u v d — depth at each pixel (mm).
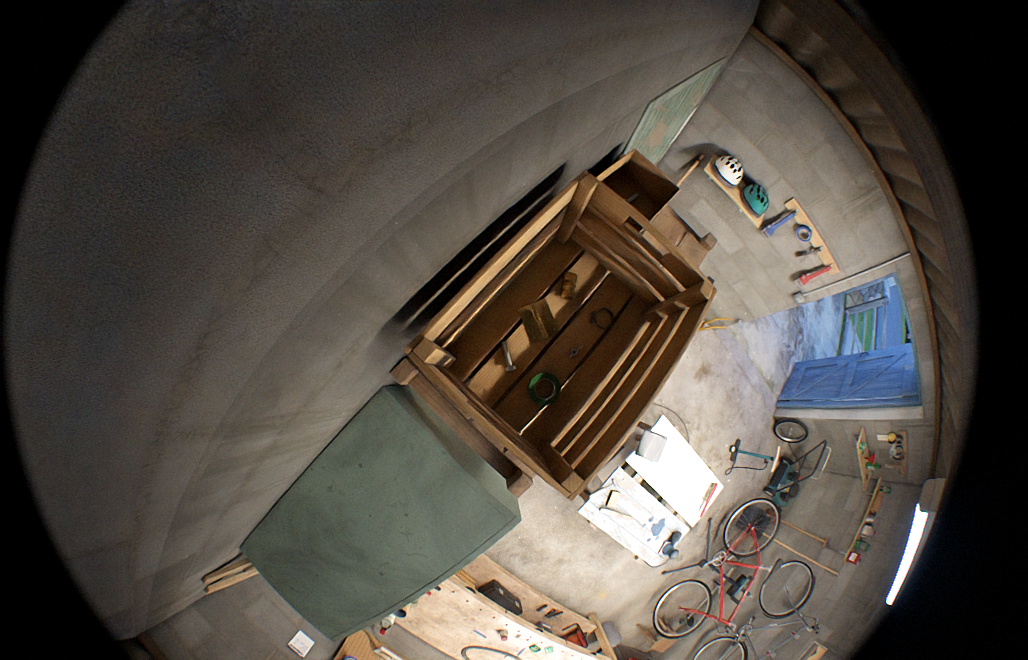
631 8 154
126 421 78
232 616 459
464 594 1260
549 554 2088
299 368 261
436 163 207
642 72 309
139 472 95
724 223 1567
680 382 2374
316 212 152
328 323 254
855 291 2313
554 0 116
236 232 110
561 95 242
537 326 553
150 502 112
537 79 196
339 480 525
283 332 203
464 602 1246
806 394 1862
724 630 1220
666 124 1176
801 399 1900
